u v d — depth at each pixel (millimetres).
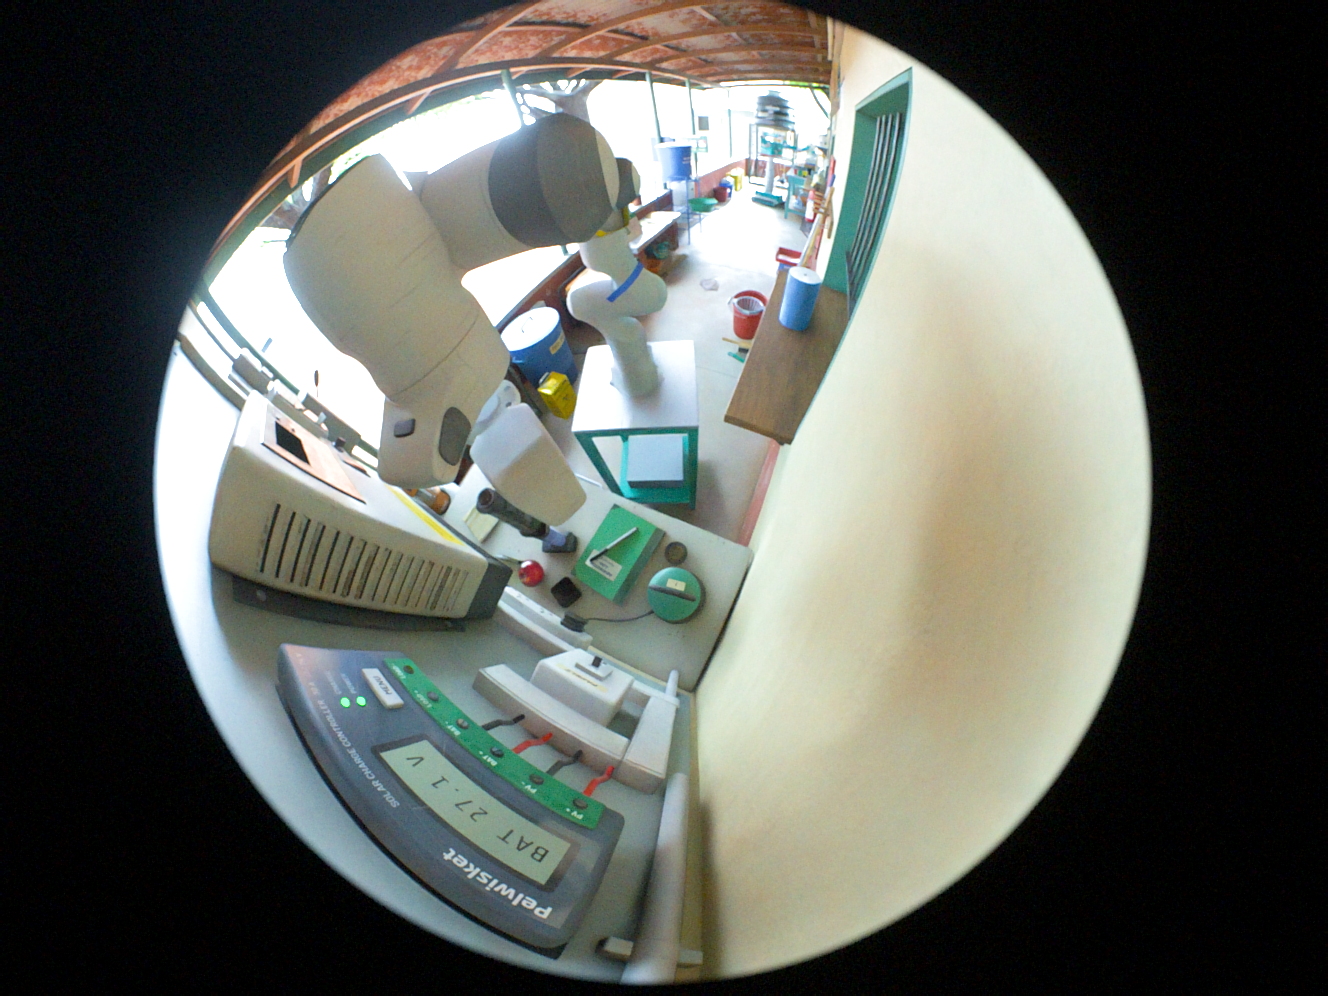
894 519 148
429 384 135
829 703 126
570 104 2497
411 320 105
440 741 89
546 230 126
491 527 788
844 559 204
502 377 179
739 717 253
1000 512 60
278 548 98
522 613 518
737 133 4311
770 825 86
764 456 1704
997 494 64
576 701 244
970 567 70
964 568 74
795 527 410
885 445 190
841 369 400
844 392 354
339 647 126
